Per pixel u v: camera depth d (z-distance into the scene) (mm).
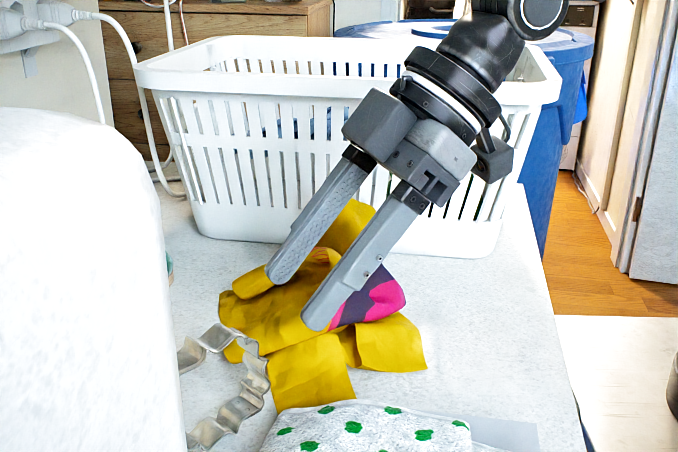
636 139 2237
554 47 1551
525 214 842
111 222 108
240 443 452
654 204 2180
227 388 508
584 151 3289
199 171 717
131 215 114
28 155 99
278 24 1868
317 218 448
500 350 558
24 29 678
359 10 2174
